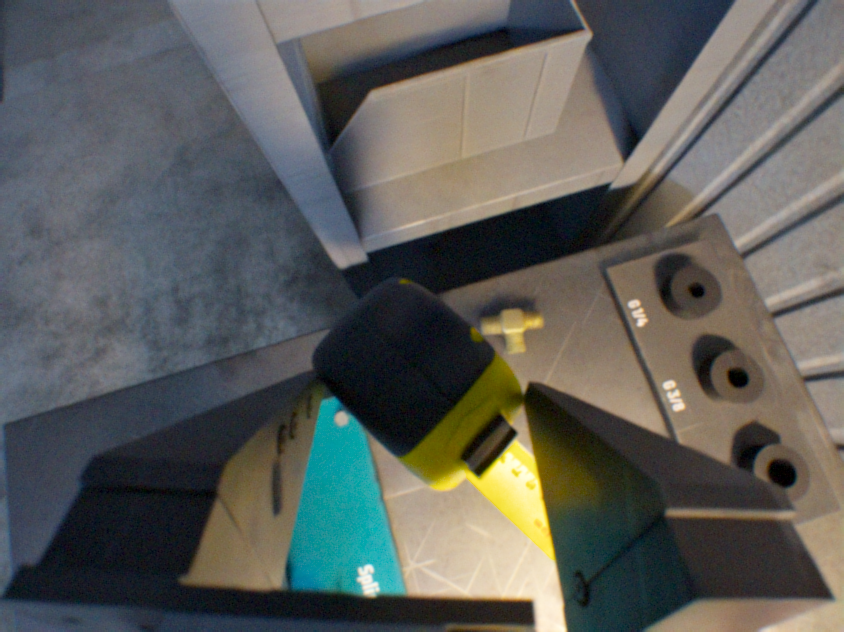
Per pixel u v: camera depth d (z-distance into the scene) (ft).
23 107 5.240
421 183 1.504
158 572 0.218
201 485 0.246
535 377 1.219
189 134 4.978
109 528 0.232
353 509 1.113
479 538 1.123
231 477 0.266
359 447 1.151
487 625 0.201
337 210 1.231
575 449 0.393
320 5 0.671
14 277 4.644
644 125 1.449
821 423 1.144
